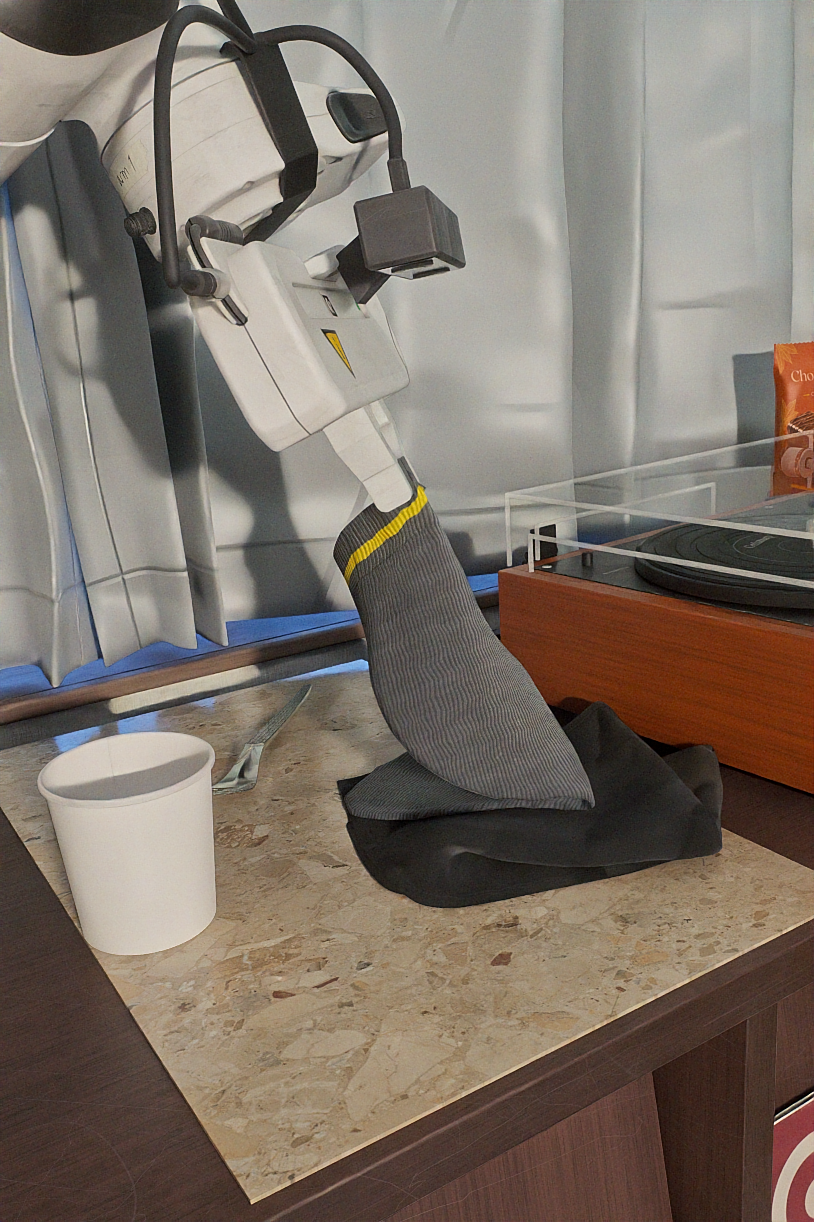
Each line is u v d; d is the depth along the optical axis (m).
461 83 0.806
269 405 0.405
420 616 0.495
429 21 0.799
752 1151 0.436
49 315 0.678
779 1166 0.498
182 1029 0.391
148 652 0.799
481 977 0.408
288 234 0.757
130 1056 0.381
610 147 0.871
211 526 0.723
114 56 0.405
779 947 0.417
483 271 0.841
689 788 0.536
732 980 0.401
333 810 0.554
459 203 0.829
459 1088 0.351
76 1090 0.366
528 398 0.860
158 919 0.435
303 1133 0.337
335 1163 0.326
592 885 0.467
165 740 0.477
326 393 0.401
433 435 0.879
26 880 0.509
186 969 0.427
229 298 0.394
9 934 0.464
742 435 0.997
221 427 0.781
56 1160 0.335
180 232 0.457
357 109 0.484
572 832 0.479
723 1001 0.400
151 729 0.683
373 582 0.513
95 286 0.679
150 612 0.741
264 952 0.434
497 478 0.878
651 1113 0.468
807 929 0.427
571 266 0.918
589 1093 0.370
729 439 0.996
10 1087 0.369
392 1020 0.387
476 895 0.462
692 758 0.554
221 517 0.800
